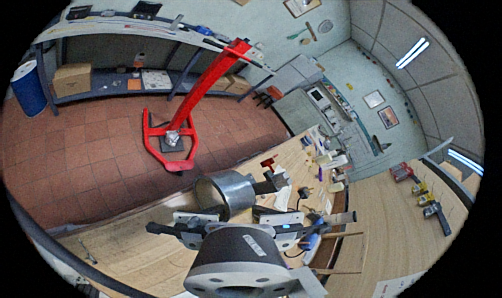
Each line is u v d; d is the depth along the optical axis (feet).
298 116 8.134
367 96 6.002
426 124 2.965
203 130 4.377
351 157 7.244
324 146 3.363
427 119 2.702
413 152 4.386
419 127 3.728
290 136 8.750
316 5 1.986
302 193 1.308
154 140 3.102
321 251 0.957
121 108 2.753
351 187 2.290
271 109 9.316
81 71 1.132
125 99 2.928
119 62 2.451
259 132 6.527
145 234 0.394
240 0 1.775
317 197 1.621
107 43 1.457
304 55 6.537
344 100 6.767
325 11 2.339
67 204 0.863
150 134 2.855
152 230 0.273
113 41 1.540
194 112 4.523
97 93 1.916
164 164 2.714
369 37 2.973
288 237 0.270
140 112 3.141
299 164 1.721
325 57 6.719
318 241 1.098
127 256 0.248
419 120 3.643
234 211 0.487
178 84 3.422
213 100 5.594
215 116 5.121
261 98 9.334
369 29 2.293
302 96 7.536
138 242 0.342
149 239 0.388
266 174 0.766
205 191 0.708
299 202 1.281
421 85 1.964
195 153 3.741
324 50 6.245
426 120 2.840
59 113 1.241
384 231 0.695
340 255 0.799
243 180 0.596
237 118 5.983
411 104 3.832
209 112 5.022
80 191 1.265
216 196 0.740
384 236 0.620
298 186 1.427
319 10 2.329
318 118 7.370
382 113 5.641
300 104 7.795
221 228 0.253
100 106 2.284
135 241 0.336
